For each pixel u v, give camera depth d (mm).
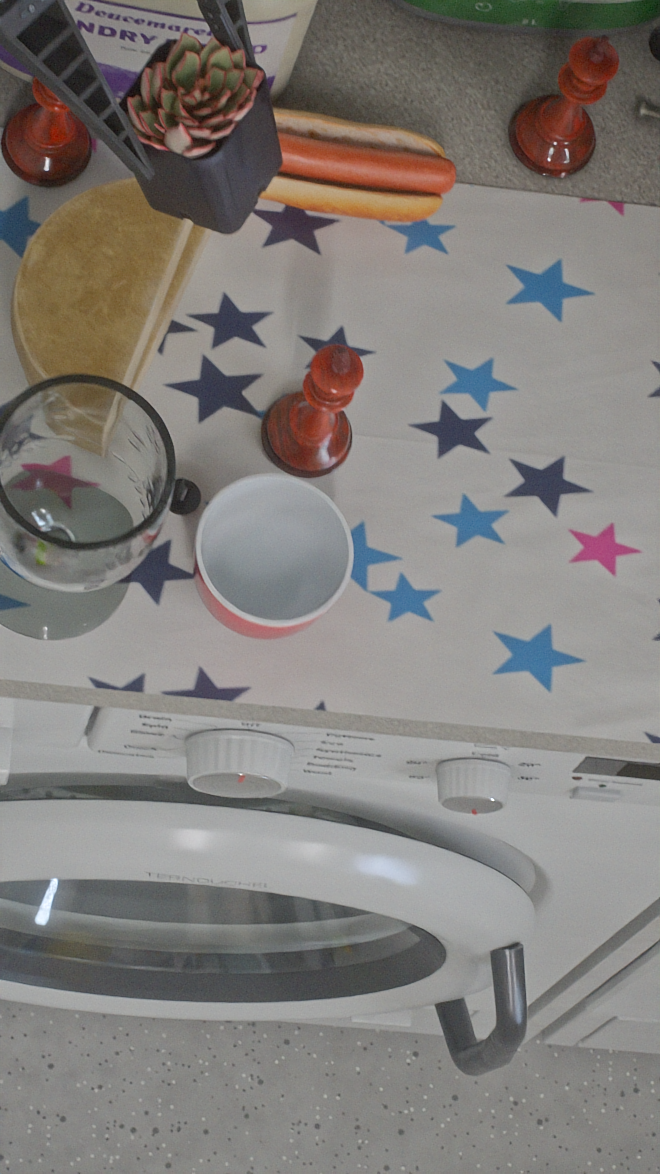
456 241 1643
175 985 2138
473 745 1656
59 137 1594
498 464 1609
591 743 1591
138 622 1555
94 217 1558
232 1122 2401
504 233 1648
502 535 1598
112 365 1529
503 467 1609
